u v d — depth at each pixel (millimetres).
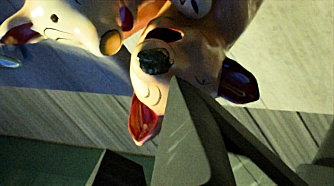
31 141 2766
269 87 307
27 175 2681
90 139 2527
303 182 144
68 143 2672
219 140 140
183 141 132
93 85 373
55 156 2652
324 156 1119
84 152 2594
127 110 2221
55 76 383
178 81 161
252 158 144
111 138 2444
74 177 2541
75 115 2414
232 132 151
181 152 130
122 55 346
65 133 2577
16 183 2678
